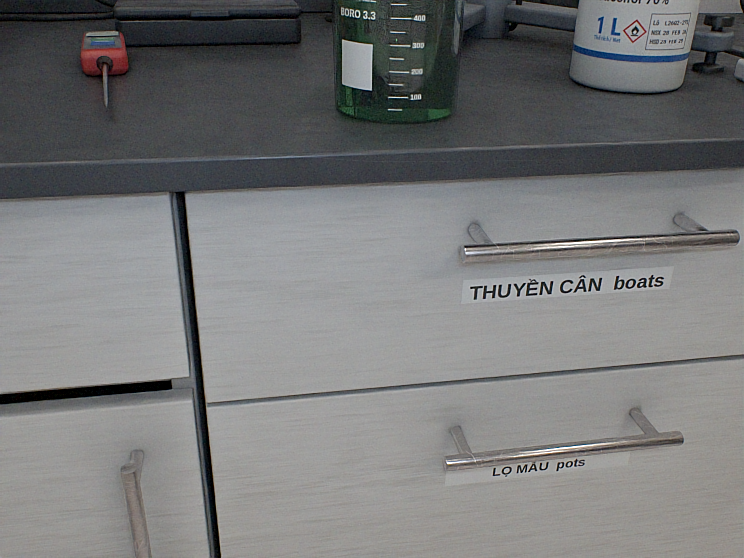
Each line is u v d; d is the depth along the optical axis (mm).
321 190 484
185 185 435
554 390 599
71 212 461
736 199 545
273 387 548
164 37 743
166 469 565
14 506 556
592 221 532
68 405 533
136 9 726
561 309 563
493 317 555
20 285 477
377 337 544
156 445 553
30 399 796
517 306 554
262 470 583
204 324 514
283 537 620
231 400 547
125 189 430
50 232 464
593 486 659
